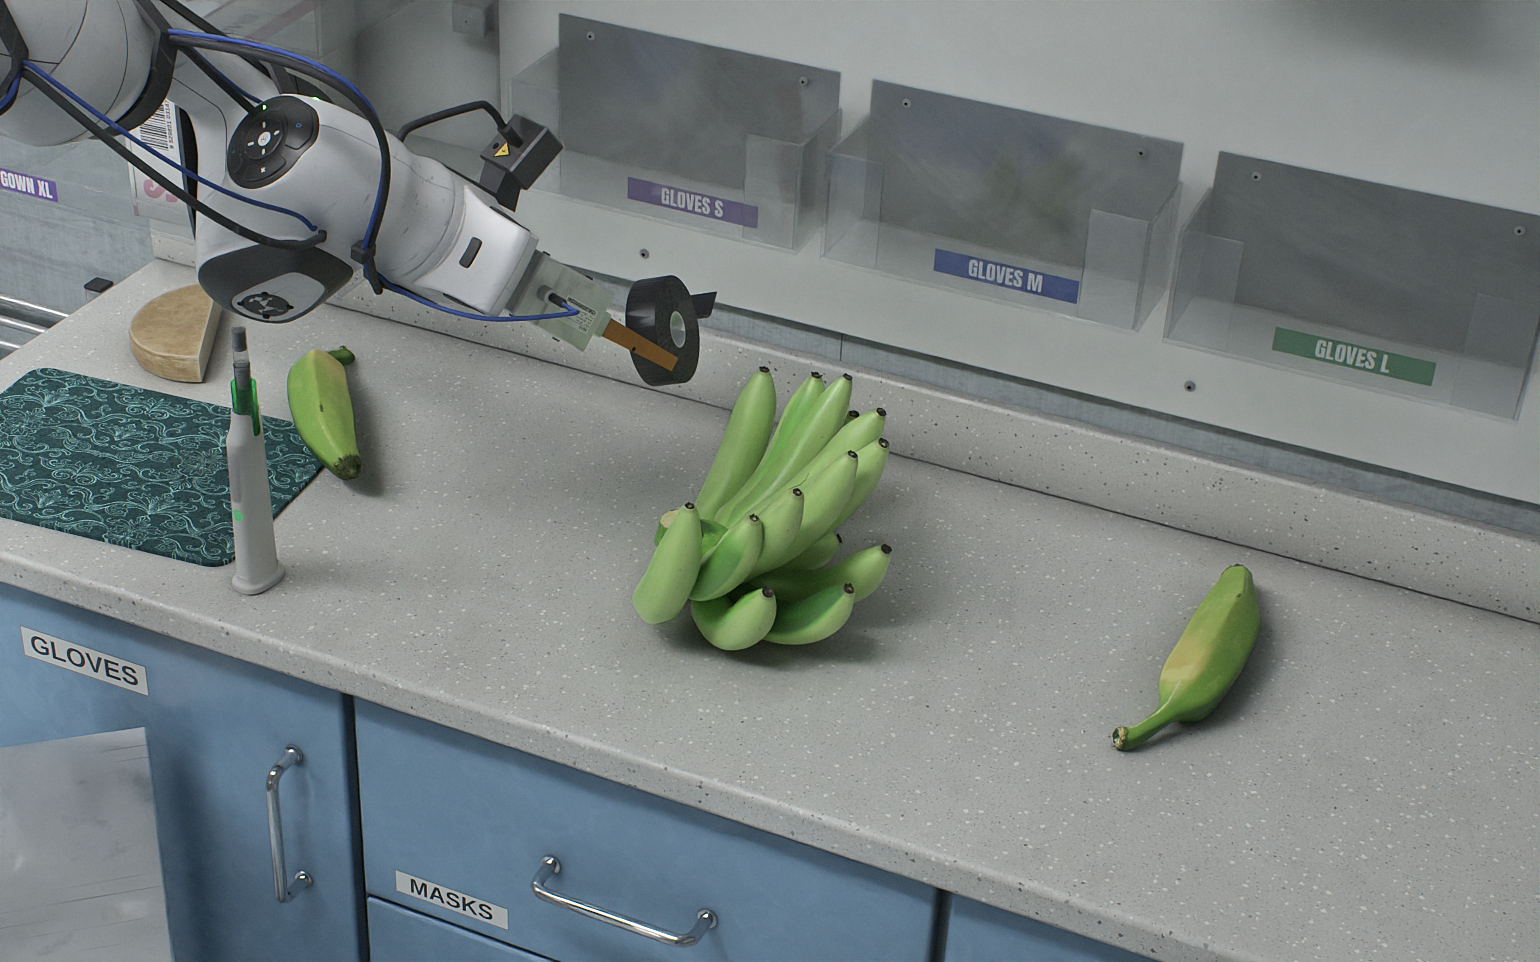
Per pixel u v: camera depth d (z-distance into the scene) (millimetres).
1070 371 1843
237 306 1580
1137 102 1709
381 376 2025
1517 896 1517
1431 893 1515
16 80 1326
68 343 2051
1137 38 1685
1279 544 1836
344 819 1783
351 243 1536
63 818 1715
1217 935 1473
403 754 1719
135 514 1820
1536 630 1772
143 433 1922
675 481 1901
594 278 2009
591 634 1717
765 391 1808
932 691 1675
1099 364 1829
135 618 1745
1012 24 1720
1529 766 1631
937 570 1807
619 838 1667
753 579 1739
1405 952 1468
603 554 1806
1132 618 1763
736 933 1664
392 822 1762
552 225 1985
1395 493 1790
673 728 1627
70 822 1712
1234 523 1844
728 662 1695
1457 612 1788
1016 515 1878
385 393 2001
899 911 1586
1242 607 1705
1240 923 1483
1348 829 1566
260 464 1696
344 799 1772
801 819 1560
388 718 1707
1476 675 1720
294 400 1908
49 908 1635
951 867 1525
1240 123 1684
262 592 1745
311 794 1785
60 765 1766
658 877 1669
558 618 1732
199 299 2066
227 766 1811
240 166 1502
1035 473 1899
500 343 2068
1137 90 1704
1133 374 1821
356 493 1866
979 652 1718
